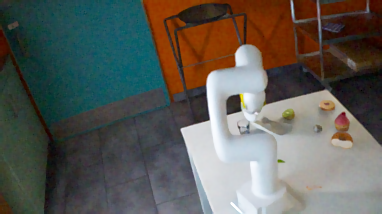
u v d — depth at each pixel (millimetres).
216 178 1458
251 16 2854
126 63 2920
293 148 1474
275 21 2909
